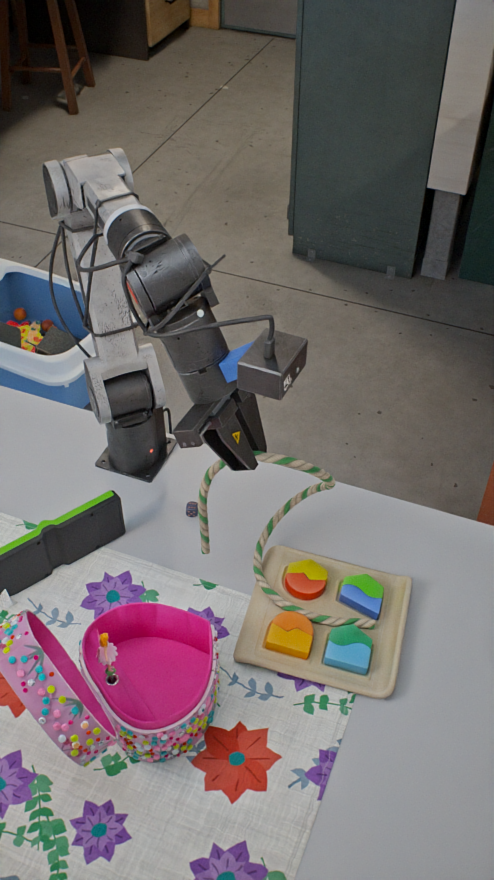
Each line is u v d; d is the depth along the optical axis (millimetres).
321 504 1191
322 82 2567
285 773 919
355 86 2538
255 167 3454
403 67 2450
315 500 1197
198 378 853
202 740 945
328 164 2736
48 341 2506
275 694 985
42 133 3662
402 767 925
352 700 980
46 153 3531
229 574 1106
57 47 3621
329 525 1165
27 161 3481
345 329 2701
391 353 2618
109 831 873
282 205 3242
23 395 1347
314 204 2849
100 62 4221
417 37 2381
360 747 941
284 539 1147
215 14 4496
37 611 1062
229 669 1007
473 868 851
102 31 4217
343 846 866
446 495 2210
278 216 3184
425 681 999
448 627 1051
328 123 2645
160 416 1227
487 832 876
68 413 1319
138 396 1143
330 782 913
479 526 1165
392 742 946
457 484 2237
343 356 2606
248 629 1025
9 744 939
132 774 917
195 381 856
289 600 1055
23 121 3745
